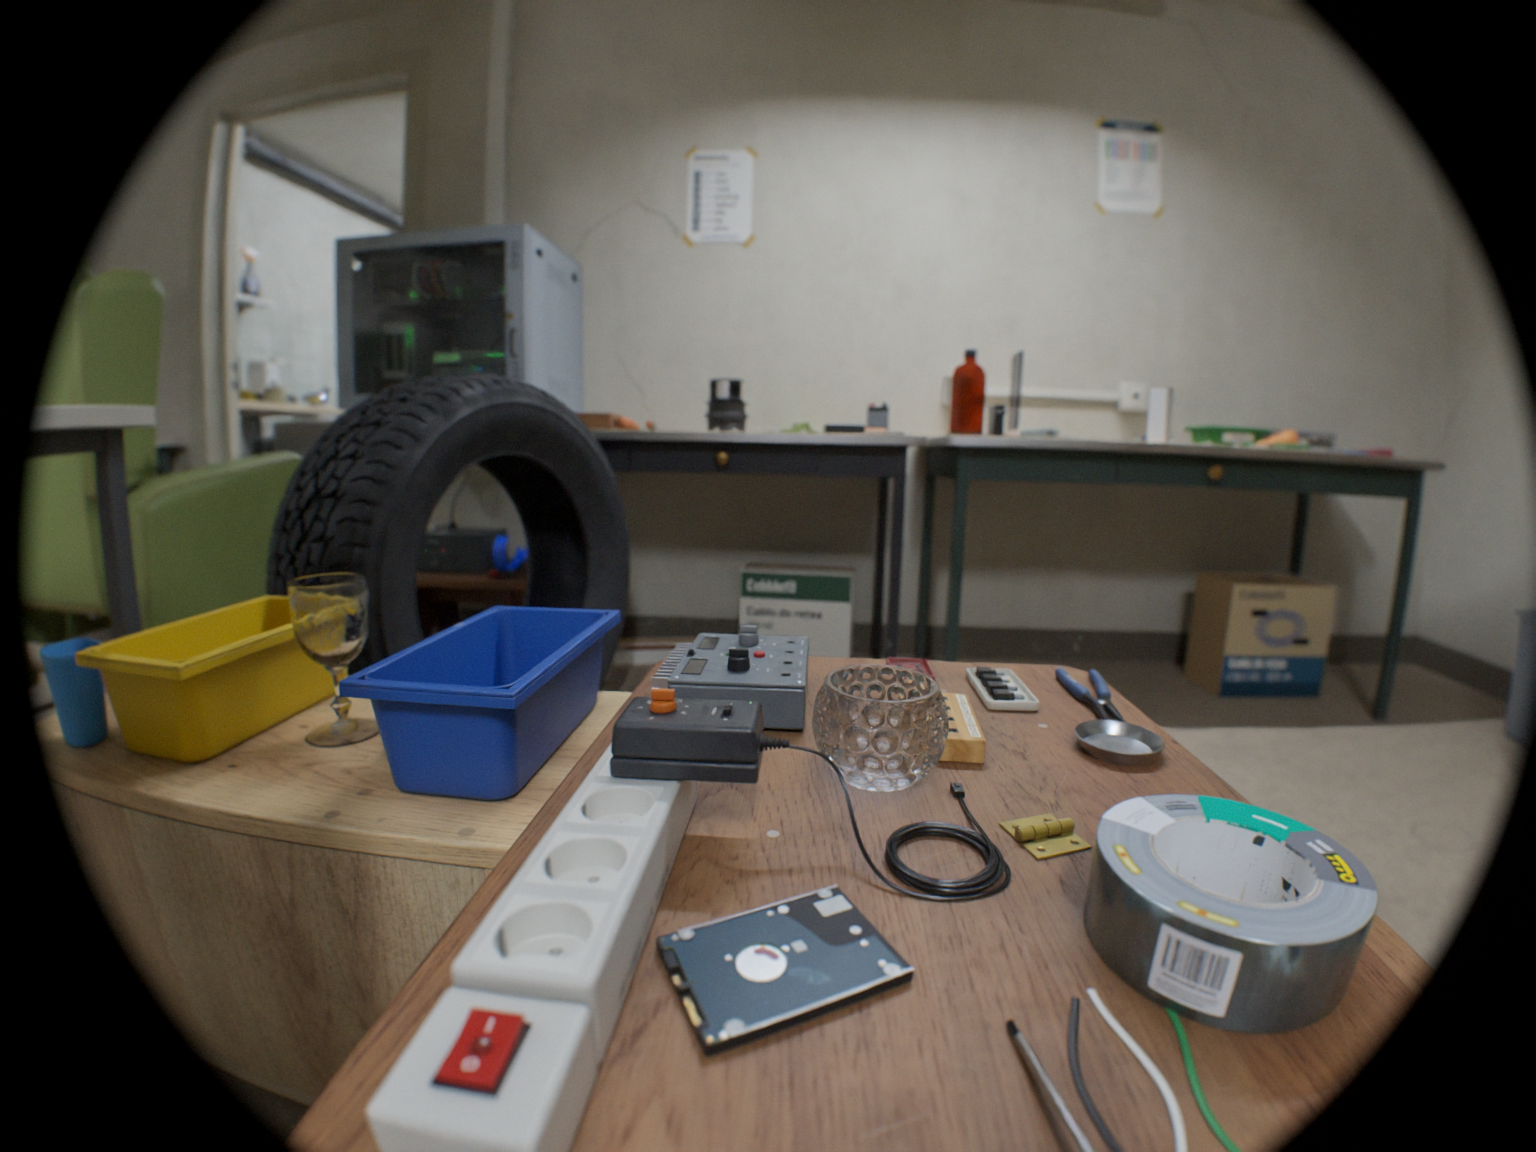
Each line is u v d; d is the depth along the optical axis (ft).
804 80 6.649
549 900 0.905
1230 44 6.278
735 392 6.511
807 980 0.926
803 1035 0.850
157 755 1.783
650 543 7.553
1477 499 6.265
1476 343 6.106
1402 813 3.925
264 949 1.641
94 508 4.036
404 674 1.858
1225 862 1.099
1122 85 6.457
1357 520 7.051
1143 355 6.919
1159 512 7.180
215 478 4.845
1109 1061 0.789
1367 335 6.707
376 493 3.279
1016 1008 0.892
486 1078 0.618
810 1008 0.871
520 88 6.799
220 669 1.843
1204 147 6.508
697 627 7.685
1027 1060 0.780
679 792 1.264
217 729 1.843
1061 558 7.324
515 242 5.672
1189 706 6.045
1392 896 3.084
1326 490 5.277
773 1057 0.813
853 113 6.681
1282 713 5.818
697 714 1.302
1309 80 6.263
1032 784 1.569
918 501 7.309
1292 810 4.100
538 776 1.891
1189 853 1.118
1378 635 7.248
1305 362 6.811
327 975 1.637
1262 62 6.282
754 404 7.236
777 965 0.957
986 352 7.013
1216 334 6.831
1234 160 6.506
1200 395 6.948
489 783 1.709
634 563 7.601
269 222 10.568
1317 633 6.110
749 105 6.722
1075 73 6.470
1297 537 6.863
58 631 5.011
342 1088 0.698
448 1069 0.623
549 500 5.548
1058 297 6.876
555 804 1.435
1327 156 6.407
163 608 4.407
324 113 9.020
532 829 1.332
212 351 7.604
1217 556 7.219
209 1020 1.726
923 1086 0.768
